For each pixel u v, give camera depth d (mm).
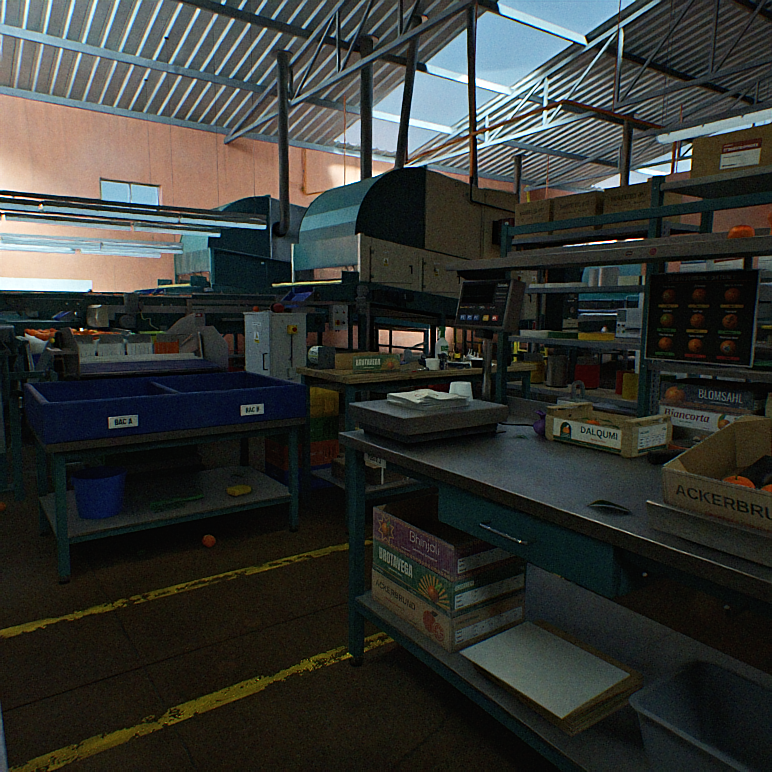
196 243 10455
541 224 2196
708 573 1053
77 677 2064
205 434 2985
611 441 1779
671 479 1134
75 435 2660
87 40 9333
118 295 6743
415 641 1815
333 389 7142
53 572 2850
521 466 1641
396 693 1981
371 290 8026
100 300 6684
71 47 9294
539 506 1348
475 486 1513
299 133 12993
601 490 1436
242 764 1680
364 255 7909
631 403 4603
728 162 2637
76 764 1686
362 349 7295
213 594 2636
